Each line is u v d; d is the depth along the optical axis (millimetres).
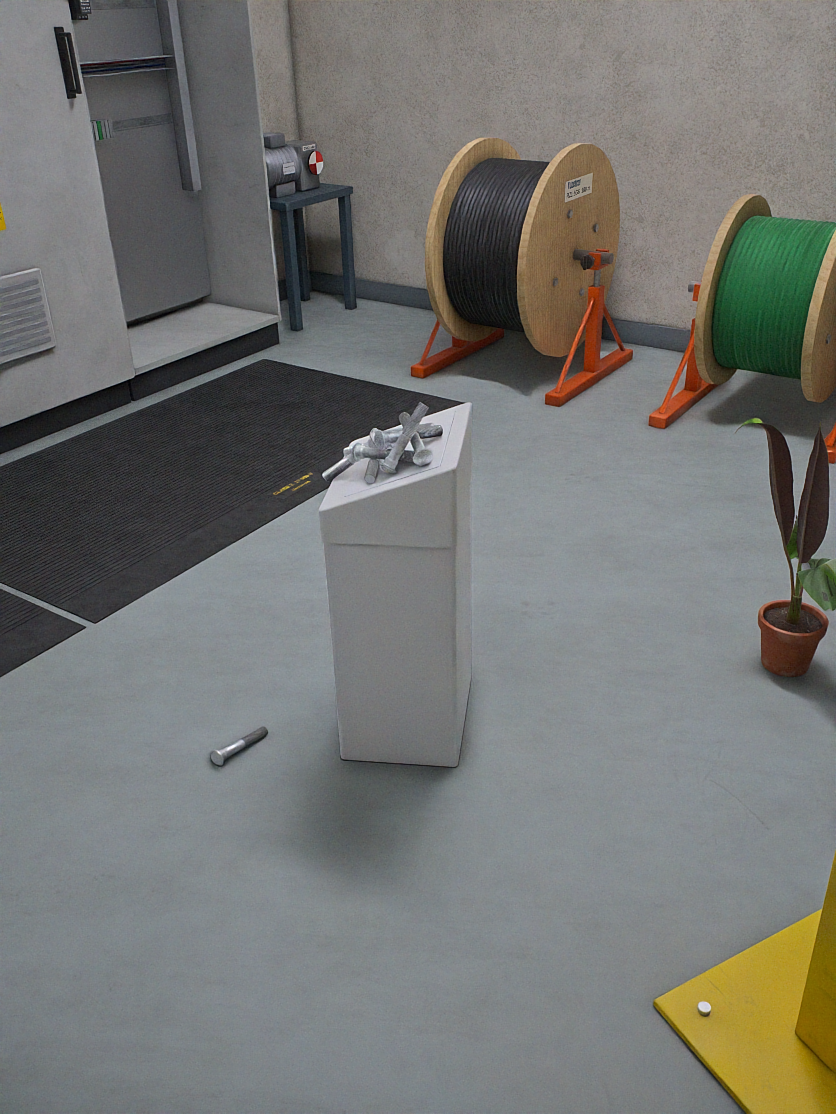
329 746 2027
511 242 3447
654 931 1620
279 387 3823
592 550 2689
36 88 3077
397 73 4280
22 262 3183
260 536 2805
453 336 3857
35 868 1771
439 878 1724
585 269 3520
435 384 3820
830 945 1334
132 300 4024
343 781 1938
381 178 4539
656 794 1887
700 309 3150
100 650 2342
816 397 3213
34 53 3045
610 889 1695
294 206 4206
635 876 1718
